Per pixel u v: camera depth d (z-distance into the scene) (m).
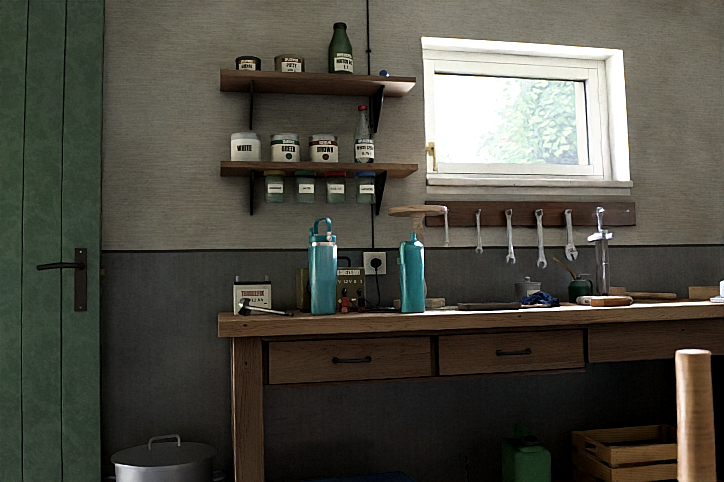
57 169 2.265
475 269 2.685
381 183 2.522
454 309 2.279
